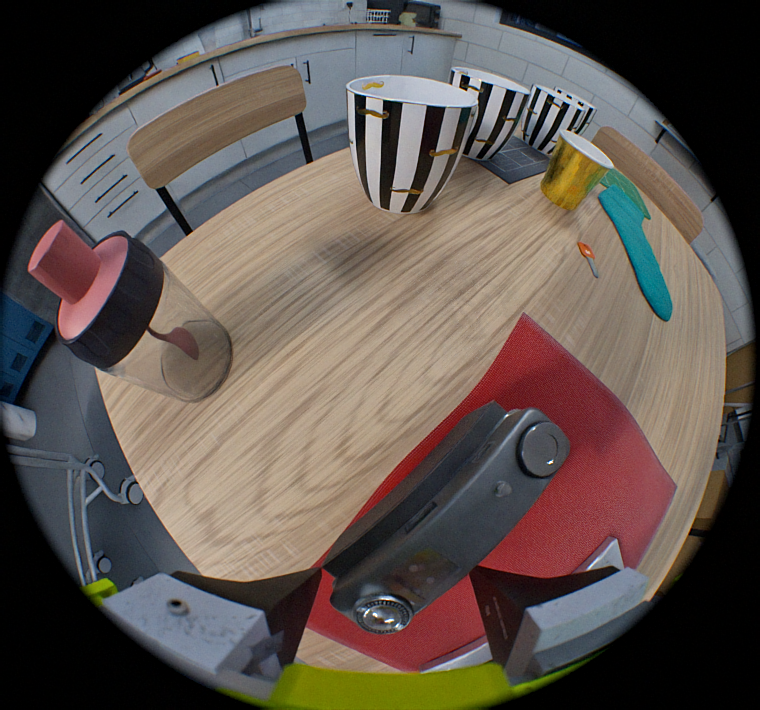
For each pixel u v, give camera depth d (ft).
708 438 0.548
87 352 0.241
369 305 0.670
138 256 0.281
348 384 0.607
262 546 0.477
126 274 0.256
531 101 0.793
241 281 0.686
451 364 0.629
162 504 0.483
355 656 0.371
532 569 0.454
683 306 0.772
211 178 3.814
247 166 4.175
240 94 1.005
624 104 1.953
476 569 0.282
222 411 0.574
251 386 0.597
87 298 0.224
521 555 0.471
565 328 0.674
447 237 0.754
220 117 1.061
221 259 0.711
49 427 2.489
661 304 0.717
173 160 1.068
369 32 2.390
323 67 2.865
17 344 1.957
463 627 0.402
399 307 0.670
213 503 0.502
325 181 0.830
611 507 0.497
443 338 0.648
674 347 0.685
